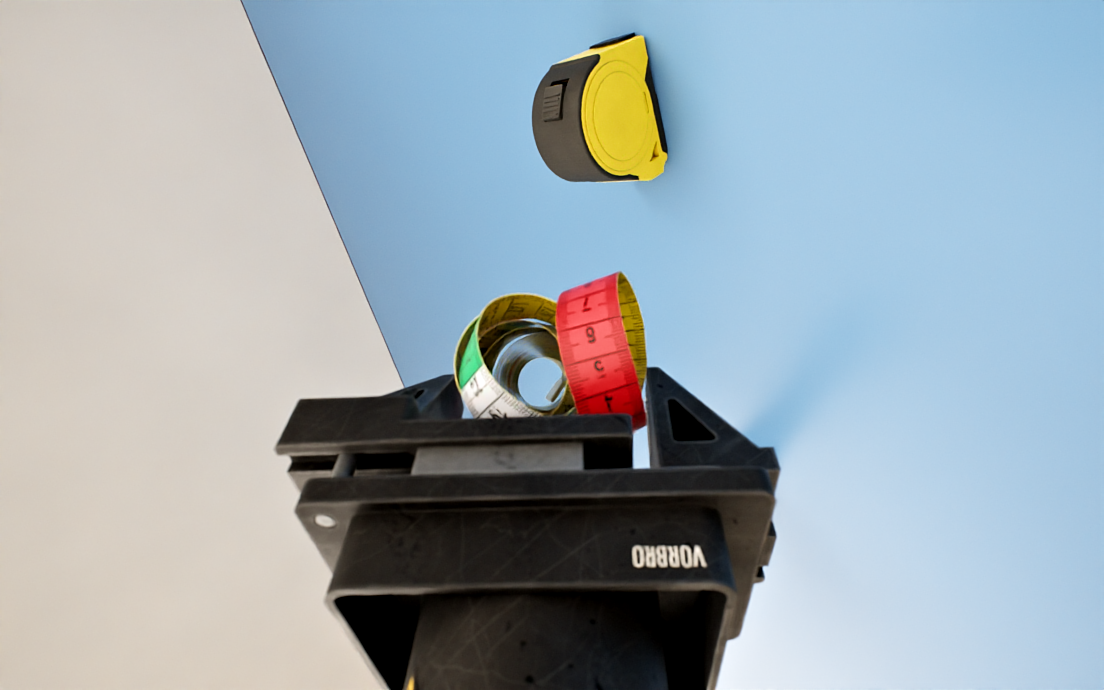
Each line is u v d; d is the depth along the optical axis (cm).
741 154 39.1
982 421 37.5
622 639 11.7
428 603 13.0
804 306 42.0
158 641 88.9
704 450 16.6
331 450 14.5
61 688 81.0
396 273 85.4
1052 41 26.2
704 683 15.2
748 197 40.4
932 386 38.6
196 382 82.8
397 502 13.0
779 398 48.1
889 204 34.5
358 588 11.8
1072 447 34.6
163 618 88.5
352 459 14.6
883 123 32.5
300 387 94.2
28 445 71.1
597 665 11.0
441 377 19.7
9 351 67.5
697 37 37.0
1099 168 27.4
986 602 44.7
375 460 15.2
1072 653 41.9
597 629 11.5
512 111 51.7
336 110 72.5
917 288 35.9
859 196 35.4
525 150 53.2
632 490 12.7
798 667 67.5
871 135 33.2
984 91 28.7
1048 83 27.0
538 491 12.9
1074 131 27.3
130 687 87.7
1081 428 33.8
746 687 78.9
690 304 49.3
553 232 56.5
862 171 34.5
